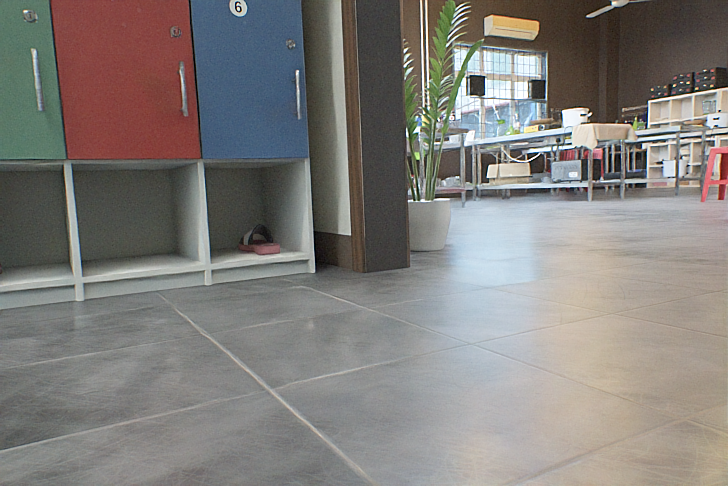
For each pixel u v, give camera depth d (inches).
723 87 376.74
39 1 51.88
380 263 66.93
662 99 403.54
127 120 56.08
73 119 53.80
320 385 29.18
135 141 56.57
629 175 284.57
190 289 59.78
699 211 147.54
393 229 67.48
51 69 52.67
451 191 218.95
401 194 67.68
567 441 22.03
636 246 80.99
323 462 21.06
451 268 67.08
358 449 21.97
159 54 57.11
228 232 78.99
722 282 52.47
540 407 25.35
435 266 69.19
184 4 57.95
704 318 39.84
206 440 23.35
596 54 441.39
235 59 60.89
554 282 55.50
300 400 27.24
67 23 53.05
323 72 71.40
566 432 22.80
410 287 55.77
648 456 20.72
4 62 50.91
